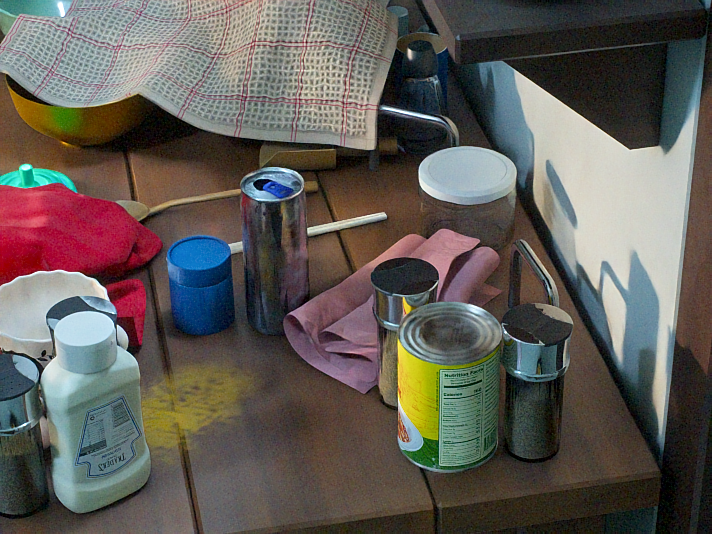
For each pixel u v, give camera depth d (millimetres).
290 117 1714
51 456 1307
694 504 1330
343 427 1393
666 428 1368
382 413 1406
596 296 1506
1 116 1806
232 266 1579
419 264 1372
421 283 1351
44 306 1455
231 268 1486
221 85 1731
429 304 1350
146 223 1638
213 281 1469
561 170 1564
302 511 1314
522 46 1156
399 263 1374
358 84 1680
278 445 1376
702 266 1247
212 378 1447
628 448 1367
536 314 1316
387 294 1343
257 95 1717
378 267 1370
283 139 1713
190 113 1710
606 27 1161
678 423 1339
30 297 1449
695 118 1228
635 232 1383
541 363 1298
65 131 1701
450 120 1646
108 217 1567
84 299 1339
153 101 1699
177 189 1686
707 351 1258
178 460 1363
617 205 1420
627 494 1349
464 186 1556
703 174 1224
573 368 1451
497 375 1325
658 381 1373
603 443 1373
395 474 1346
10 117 1804
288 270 1452
